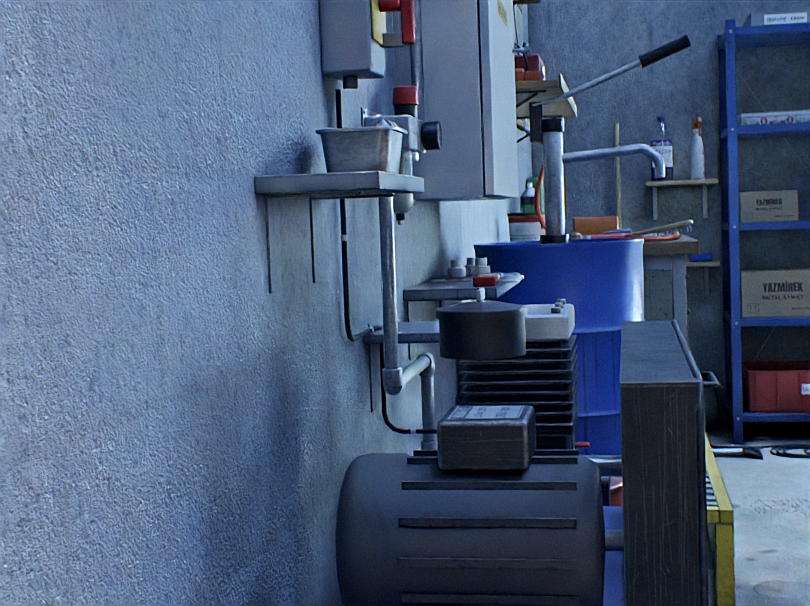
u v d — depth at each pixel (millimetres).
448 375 2778
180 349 1120
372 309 1968
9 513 806
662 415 1145
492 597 1190
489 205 3706
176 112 1125
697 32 5310
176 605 1095
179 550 1106
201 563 1161
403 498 1216
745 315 5019
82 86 931
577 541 1170
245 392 1307
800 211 5290
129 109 1018
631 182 5402
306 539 1536
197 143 1179
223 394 1236
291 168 1510
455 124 2199
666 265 3712
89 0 947
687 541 1149
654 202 5387
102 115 965
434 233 2626
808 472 4404
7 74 817
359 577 1205
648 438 1149
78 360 912
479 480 1218
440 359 2666
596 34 5383
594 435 2762
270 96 1427
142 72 1048
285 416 1456
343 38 1662
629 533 1158
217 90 1241
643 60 2750
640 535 1156
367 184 1335
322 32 1666
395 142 1549
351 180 1337
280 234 1454
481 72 2186
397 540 1200
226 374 1247
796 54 5247
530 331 1531
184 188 1141
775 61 5264
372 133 1512
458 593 1197
